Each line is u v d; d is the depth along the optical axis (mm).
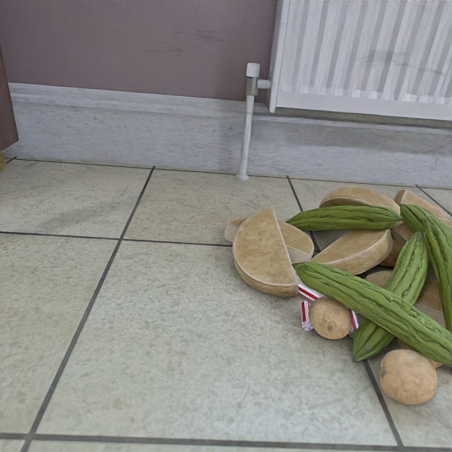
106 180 741
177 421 313
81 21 712
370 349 375
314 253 563
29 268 477
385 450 305
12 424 300
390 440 313
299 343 401
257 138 807
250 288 477
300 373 366
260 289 465
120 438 297
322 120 793
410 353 340
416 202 552
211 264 517
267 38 731
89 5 700
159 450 291
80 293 443
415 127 803
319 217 566
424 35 657
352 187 555
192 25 718
